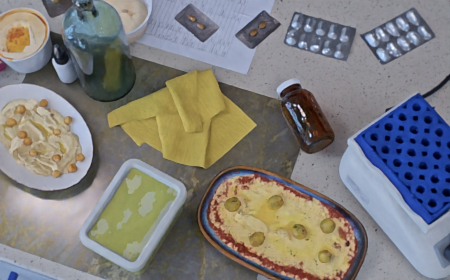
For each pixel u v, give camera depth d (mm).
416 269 1158
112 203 1152
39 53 1274
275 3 1363
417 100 1129
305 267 1165
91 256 1195
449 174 1085
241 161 1249
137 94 1298
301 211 1197
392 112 1123
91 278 1184
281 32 1341
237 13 1357
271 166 1245
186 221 1213
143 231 1135
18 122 1269
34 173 1237
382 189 1132
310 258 1170
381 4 1358
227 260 1188
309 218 1193
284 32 1341
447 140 1105
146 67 1317
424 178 1109
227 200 1194
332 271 1161
